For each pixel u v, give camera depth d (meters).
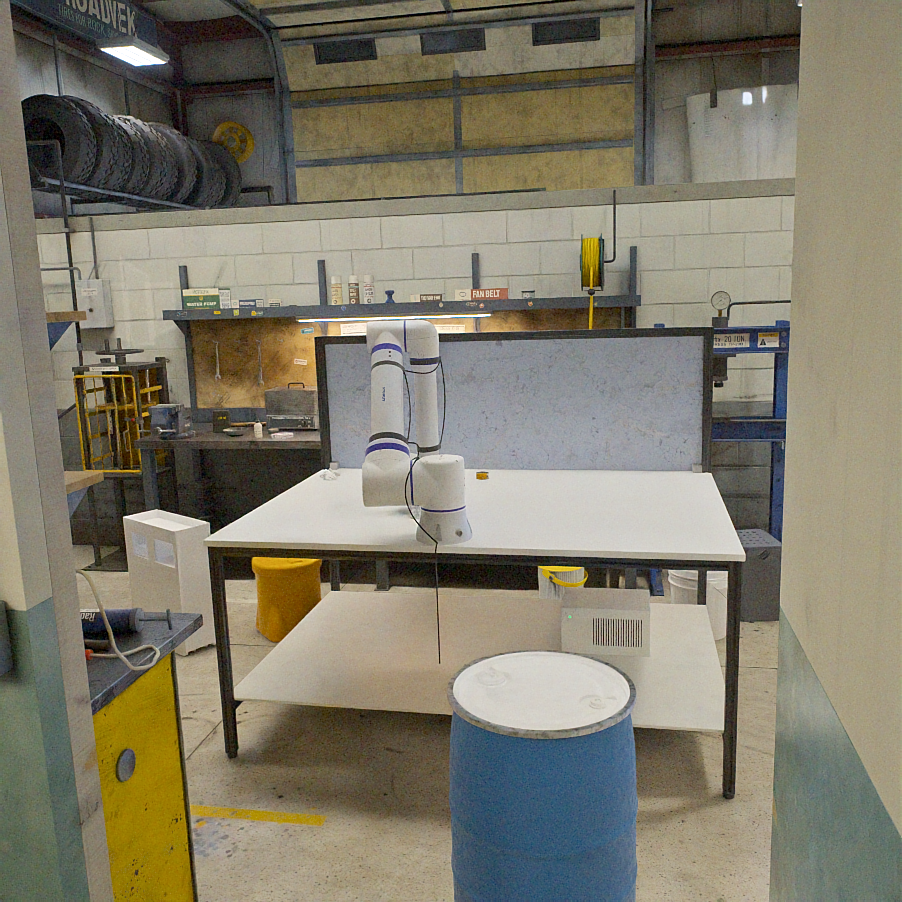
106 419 5.903
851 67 0.938
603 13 8.357
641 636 3.526
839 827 0.986
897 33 0.785
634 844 2.114
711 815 2.851
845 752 0.961
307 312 5.408
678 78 8.807
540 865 1.968
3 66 1.377
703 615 3.958
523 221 5.336
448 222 5.422
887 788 0.813
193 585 4.265
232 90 9.478
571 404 4.089
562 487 3.789
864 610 0.888
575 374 4.060
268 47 9.502
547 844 1.957
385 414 3.097
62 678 1.525
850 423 0.941
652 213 5.192
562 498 3.589
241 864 2.685
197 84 9.645
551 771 1.935
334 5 8.298
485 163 9.051
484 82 8.906
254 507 6.024
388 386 3.148
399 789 3.063
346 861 2.682
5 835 1.525
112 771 1.933
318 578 4.508
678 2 8.675
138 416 5.502
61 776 1.522
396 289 5.560
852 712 0.932
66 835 1.536
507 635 3.806
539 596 4.745
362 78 9.091
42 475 1.471
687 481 3.822
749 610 4.455
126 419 5.481
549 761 1.934
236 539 3.141
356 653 3.669
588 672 2.230
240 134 9.398
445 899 2.499
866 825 0.880
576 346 4.035
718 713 3.050
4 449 1.383
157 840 2.123
